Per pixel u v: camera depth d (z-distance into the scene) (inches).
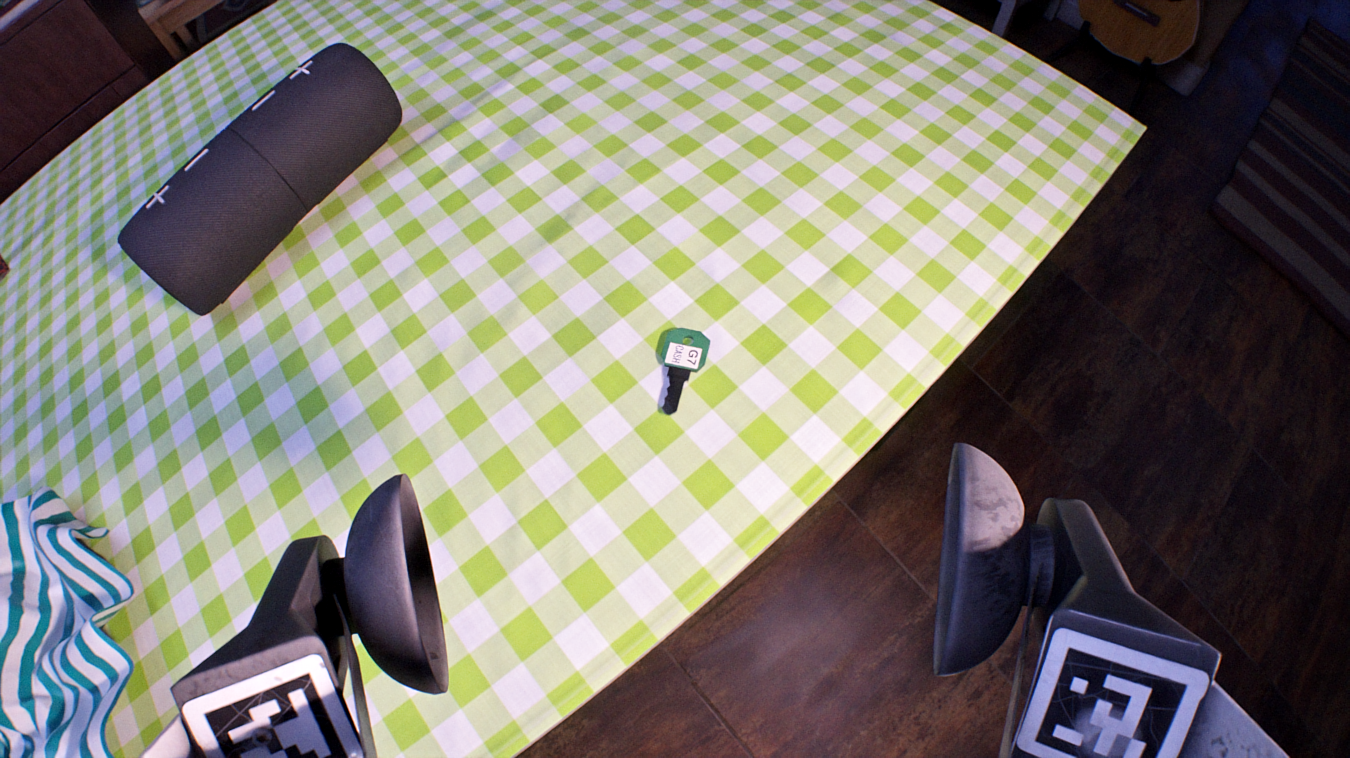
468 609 8.93
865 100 13.92
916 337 10.54
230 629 8.92
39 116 25.24
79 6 23.13
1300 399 35.59
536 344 11.22
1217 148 50.23
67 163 18.17
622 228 12.43
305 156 12.06
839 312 10.95
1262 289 41.06
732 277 11.55
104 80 27.04
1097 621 2.00
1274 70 57.87
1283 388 36.31
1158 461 35.35
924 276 11.17
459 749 7.85
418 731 8.01
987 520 2.80
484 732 7.97
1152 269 43.26
